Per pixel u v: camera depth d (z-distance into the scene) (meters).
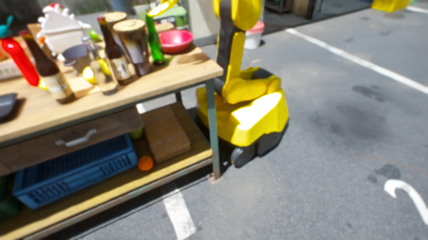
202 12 2.714
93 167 1.068
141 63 0.820
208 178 1.422
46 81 0.667
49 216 1.018
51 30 0.912
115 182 1.142
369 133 1.669
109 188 1.116
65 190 1.080
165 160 1.237
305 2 3.637
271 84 1.402
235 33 1.088
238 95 1.292
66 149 0.811
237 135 1.280
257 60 2.637
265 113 1.319
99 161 1.066
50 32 0.909
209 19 2.809
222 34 1.136
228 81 1.225
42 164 1.235
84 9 4.359
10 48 0.731
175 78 0.836
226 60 1.171
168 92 0.858
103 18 0.669
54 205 1.058
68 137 0.787
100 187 1.123
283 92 1.476
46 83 0.672
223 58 1.186
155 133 1.329
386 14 3.702
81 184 1.104
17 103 0.753
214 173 1.354
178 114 1.539
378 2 3.861
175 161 1.229
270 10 4.125
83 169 1.058
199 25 2.794
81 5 4.301
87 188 1.121
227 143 1.458
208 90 0.941
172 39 1.075
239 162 1.418
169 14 2.245
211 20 2.829
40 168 1.211
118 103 0.750
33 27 1.031
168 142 1.269
